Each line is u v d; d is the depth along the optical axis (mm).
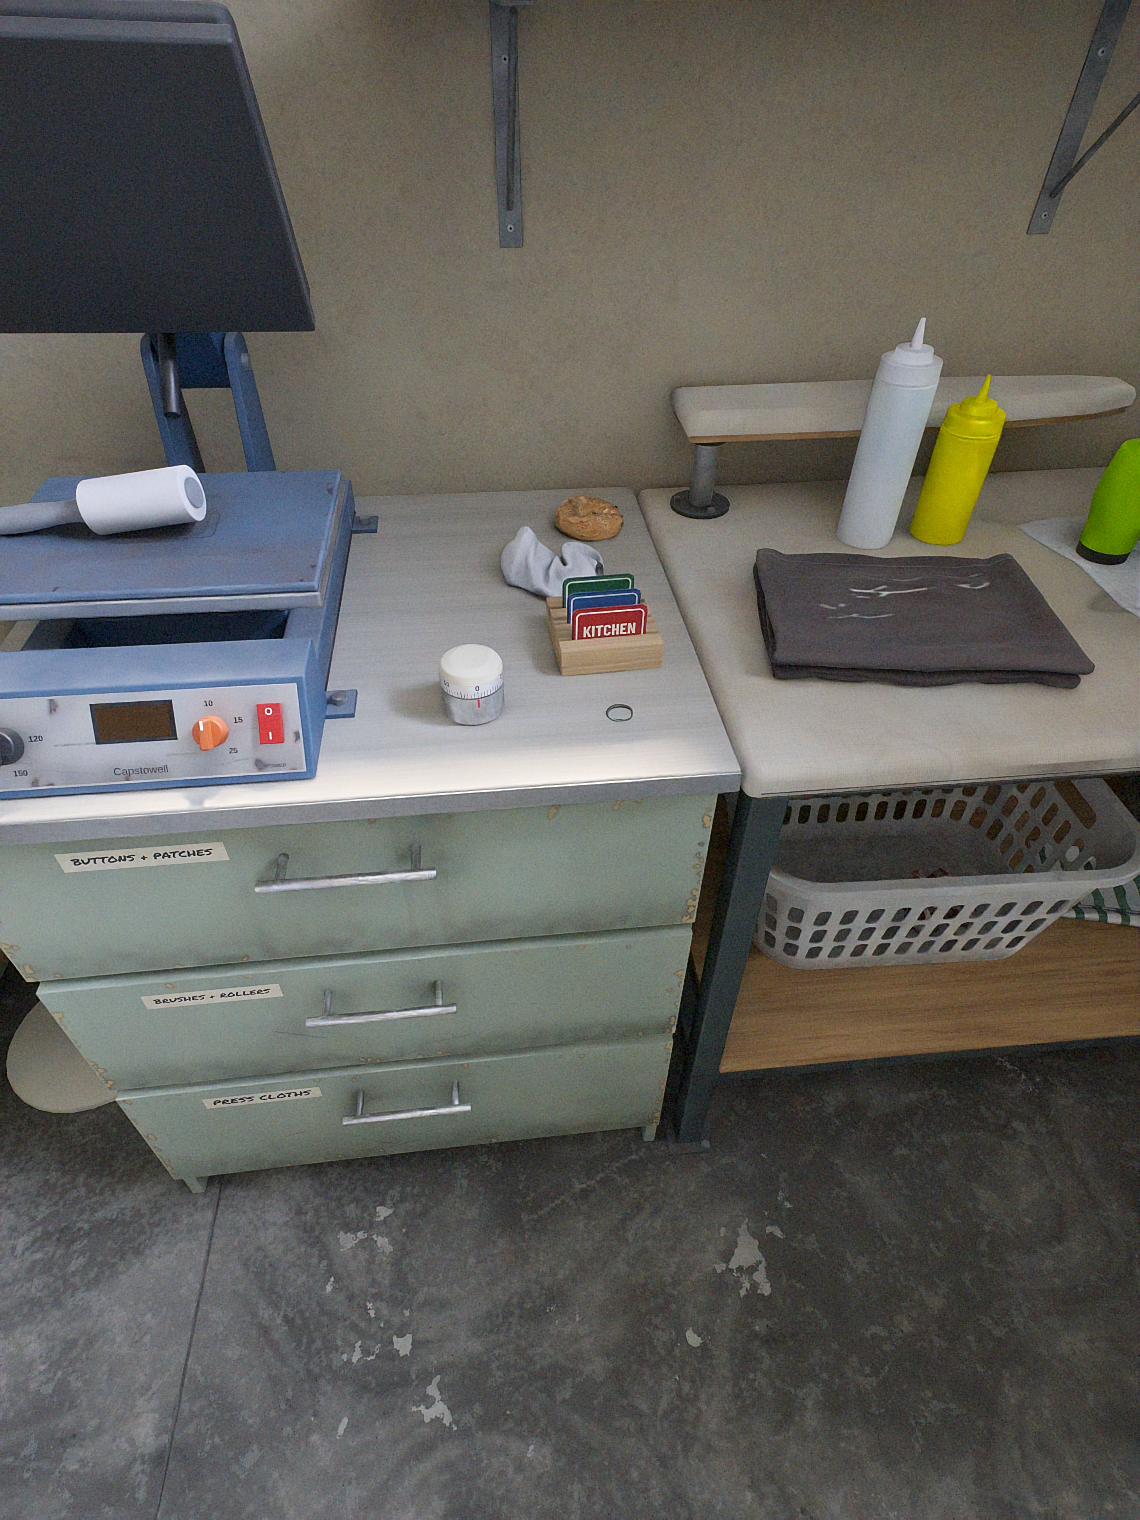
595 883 903
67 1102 1426
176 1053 1033
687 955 1014
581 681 879
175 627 883
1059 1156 1392
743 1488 1085
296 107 921
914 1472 1099
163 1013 974
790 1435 1123
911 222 1059
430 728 820
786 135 985
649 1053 1165
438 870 861
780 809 865
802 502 1196
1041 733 822
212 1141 1192
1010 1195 1346
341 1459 1102
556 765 782
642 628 886
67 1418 1134
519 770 777
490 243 1022
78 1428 1127
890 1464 1104
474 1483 1085
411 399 1131
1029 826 1420
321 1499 1075
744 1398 1151
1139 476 985
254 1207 1322
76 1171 1362
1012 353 1181
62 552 816
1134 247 1110
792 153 997
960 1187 1354
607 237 1031
